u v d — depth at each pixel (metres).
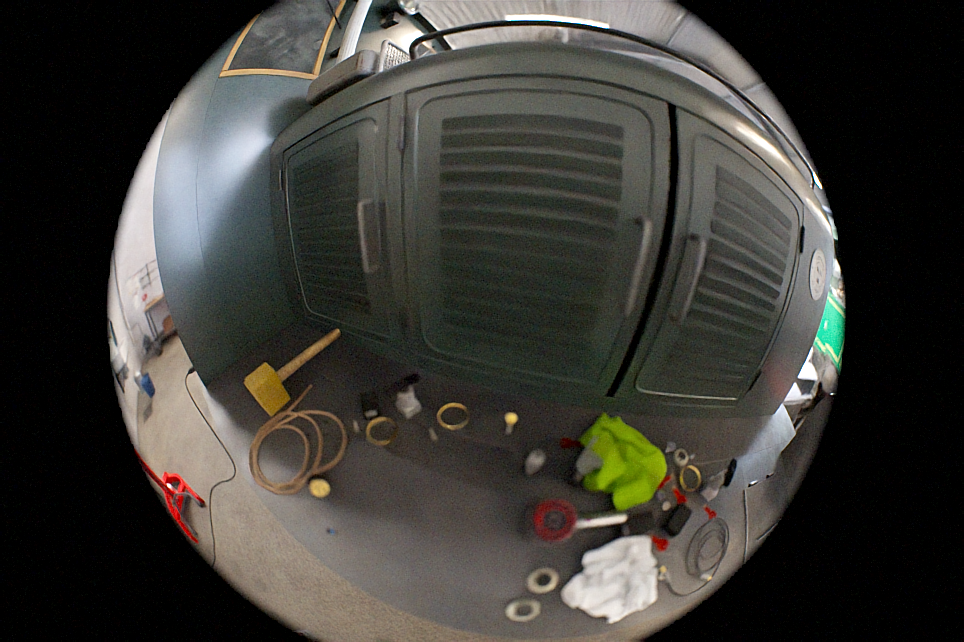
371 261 0.492
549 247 0.356
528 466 0.322
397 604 0.108
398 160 0.366
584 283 0.364
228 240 0.417
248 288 0.538
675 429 0.373
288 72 0.290
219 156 0.256
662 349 0.356
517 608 0.114
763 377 0.246
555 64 0.204
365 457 0.349
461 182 0.353
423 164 0.358
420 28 0.684
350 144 0.368
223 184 0.324
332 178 0.420
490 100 0.271
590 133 0.251
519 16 1.244
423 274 0.461
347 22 0.288
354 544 0.192
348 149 0.377
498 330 0.461
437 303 0.481
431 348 0.541
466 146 0.322
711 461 0.253
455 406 0.491
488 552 0.211
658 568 0.102
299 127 0.383
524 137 0.285
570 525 0.219
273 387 0.386
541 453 0.315
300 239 0.551
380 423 0.431
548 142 0.279
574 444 0.390
